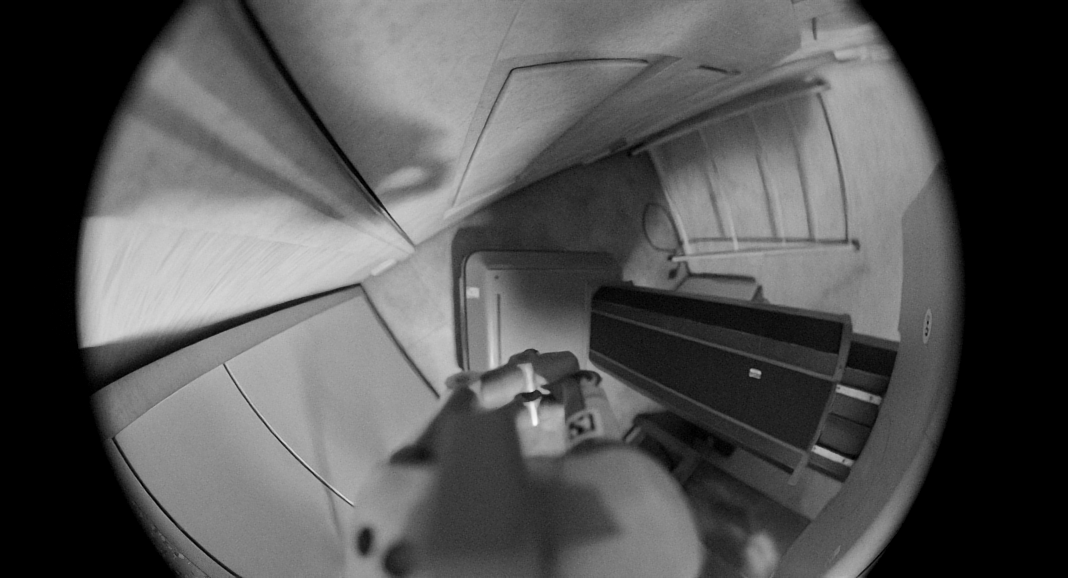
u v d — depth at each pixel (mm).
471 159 306
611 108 311
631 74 204
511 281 670
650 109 434
